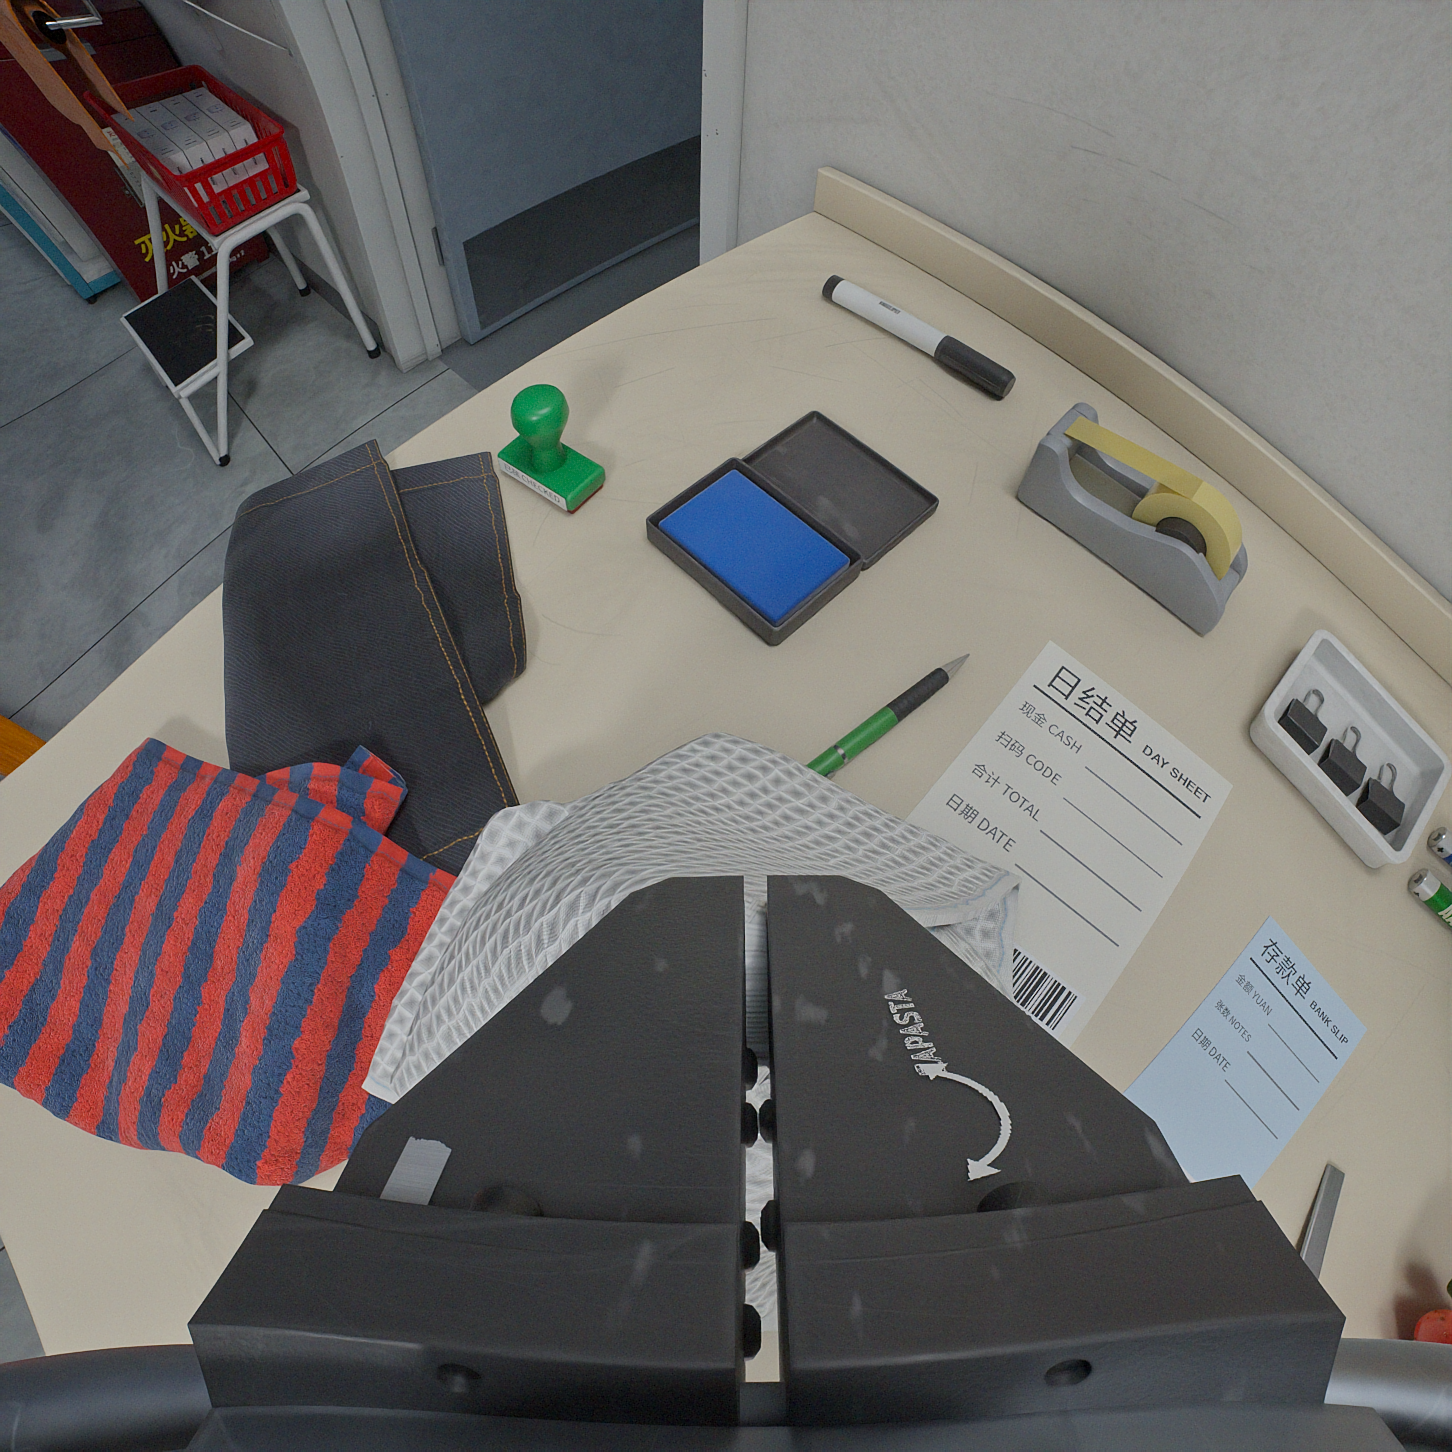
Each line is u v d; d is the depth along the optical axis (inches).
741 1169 2.85
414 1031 10.94
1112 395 20.11
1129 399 19.82
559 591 16.89
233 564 16.07
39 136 51.40
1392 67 11.43
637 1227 2.06
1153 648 16.93
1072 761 15.73
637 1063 3.20
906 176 20.24
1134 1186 2.38
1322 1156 12.55
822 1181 2.55
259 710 14.68
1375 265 13.18
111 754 14.95
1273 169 13.37
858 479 18.21
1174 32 12.98
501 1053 3.24
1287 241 14.12
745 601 16.47
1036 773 15.60
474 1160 2.61
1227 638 17.15
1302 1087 13.06
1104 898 14.63
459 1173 2.53
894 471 18.20
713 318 20.48
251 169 47.37
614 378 19.44
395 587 16.57
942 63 16.70
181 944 12.36
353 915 12.99
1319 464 17.08
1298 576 18.05
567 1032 3.40
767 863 9.18
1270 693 16.63
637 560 17.26
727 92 21.35
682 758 13.53
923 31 16.35
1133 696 16.44
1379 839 14.23
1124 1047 13.54
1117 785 15.56
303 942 12.29
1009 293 20.26
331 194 49.40
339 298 63.12
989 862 14.87
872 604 17.04
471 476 17.95
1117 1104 2.81
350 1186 2.40
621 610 16.76
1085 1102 2.85
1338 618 17.62
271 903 12.49
